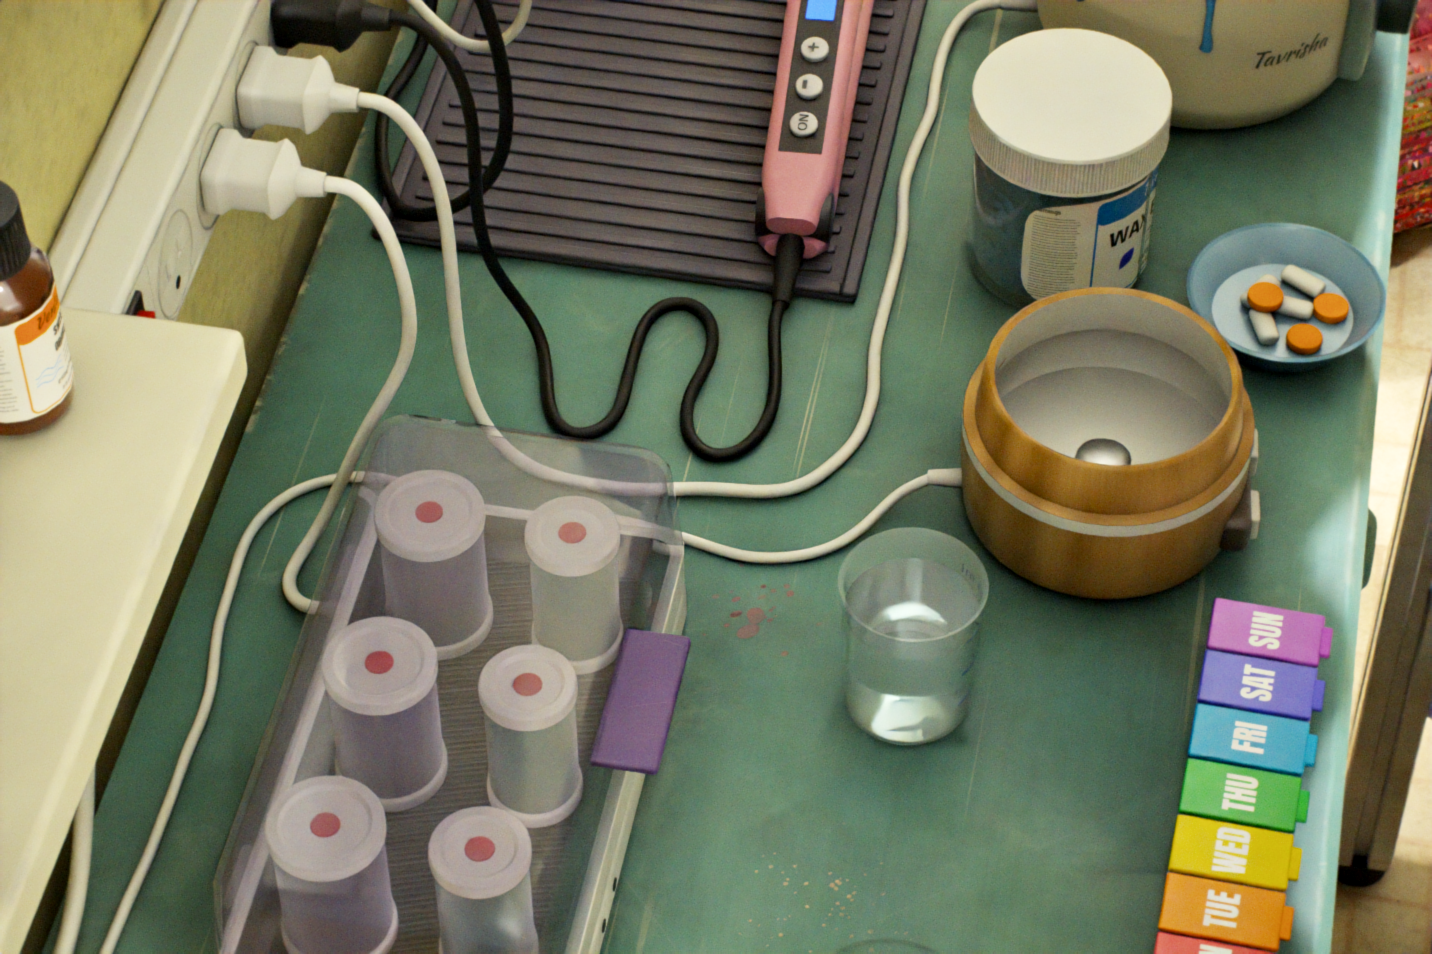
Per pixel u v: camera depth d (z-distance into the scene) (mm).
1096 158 1359
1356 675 2350
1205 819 1224
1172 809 1258
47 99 1146
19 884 788
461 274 1447
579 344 1419
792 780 1268
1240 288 1430
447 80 1524
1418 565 1994
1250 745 1246
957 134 1505
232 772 1271
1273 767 1239
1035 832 1251
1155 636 1313
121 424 883
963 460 1326
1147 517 1282
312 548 1338
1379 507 2453
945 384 1403
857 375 1407
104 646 834
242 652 1309
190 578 1334
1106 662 1305
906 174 1480
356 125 1563
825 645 1311
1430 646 2045
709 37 1543
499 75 1352
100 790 1314
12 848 793
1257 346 1407
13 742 814
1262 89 1476
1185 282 1443
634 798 1236
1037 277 1412
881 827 1253
